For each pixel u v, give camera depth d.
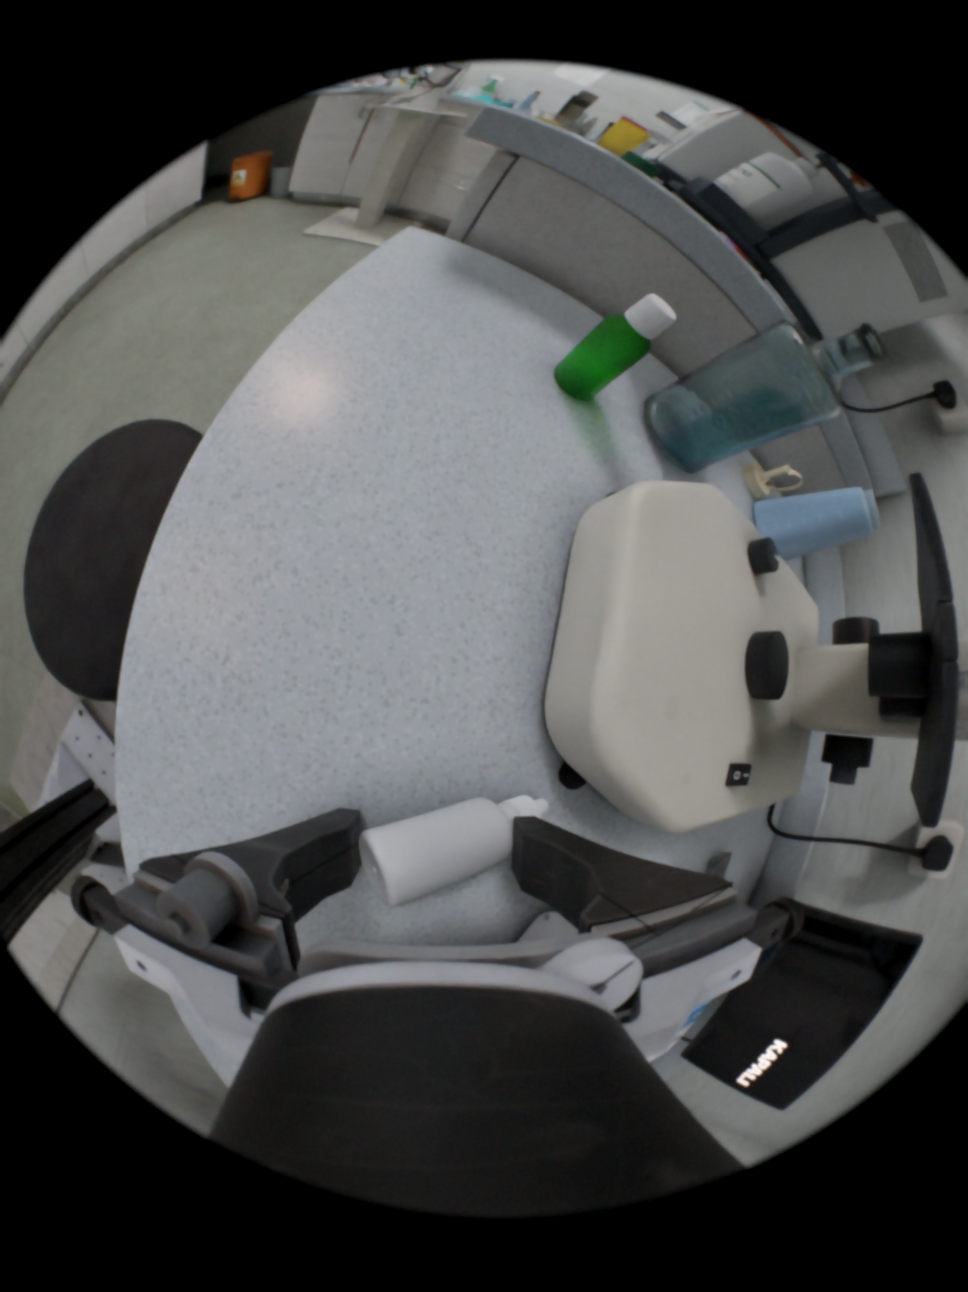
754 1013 0.143
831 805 0.294
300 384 0.115
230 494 0.104
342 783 0.122
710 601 0.156
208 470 0.099
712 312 0.181
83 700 0.207
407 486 0.139
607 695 0.123
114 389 0.402
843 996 0.082
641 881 0.072
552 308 0.189
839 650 0.189
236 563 0.107
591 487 0.188
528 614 0.165
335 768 0.122
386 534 0.135
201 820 0.092
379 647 0.133
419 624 0.141
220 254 0.450
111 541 0.186
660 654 0.135
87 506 0.163
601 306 0.216
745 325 0.179
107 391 0.386
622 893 0.067
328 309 0.116
